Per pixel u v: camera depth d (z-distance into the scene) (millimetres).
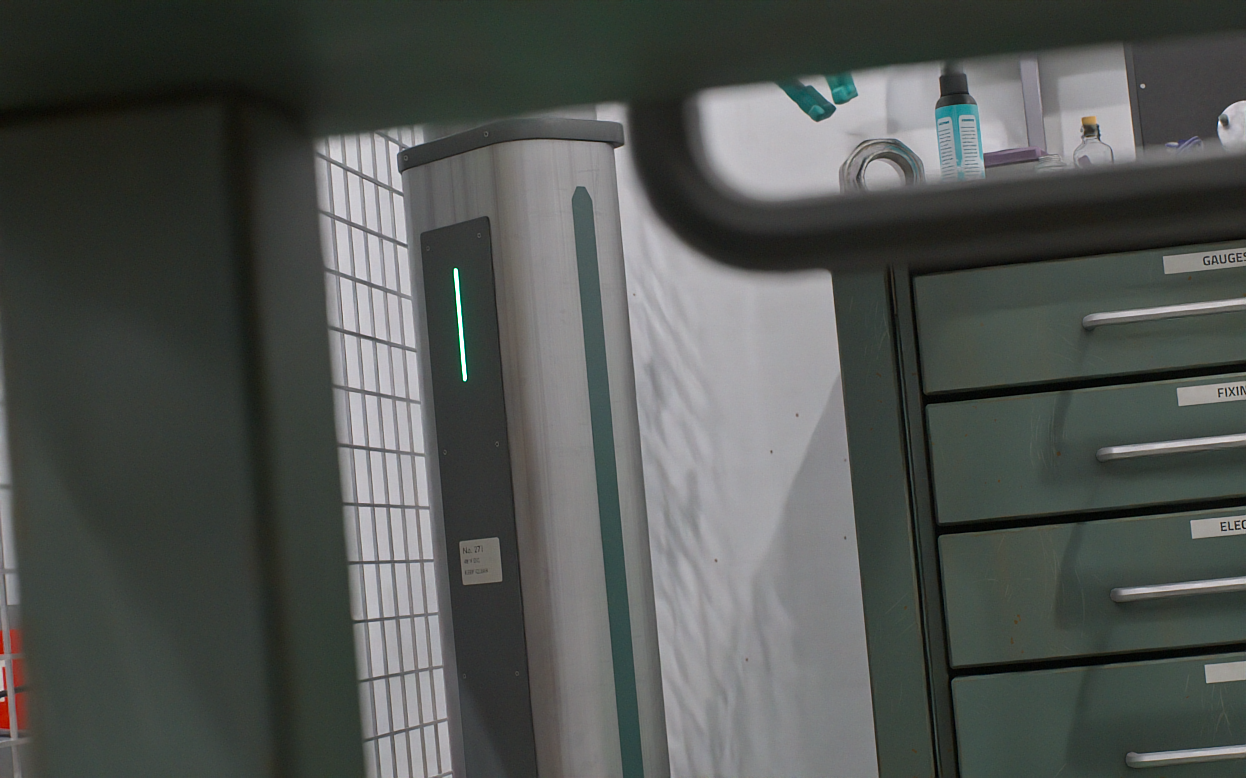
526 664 1887
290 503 364
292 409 369
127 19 319
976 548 2337
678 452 3061
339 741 374
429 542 3111
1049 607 2321
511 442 1898
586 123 1932
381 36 343
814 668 3014
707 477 3053
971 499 2341
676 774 3037
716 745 3030
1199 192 407
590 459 1897
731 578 3040
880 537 2367
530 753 1883
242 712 354
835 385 3032
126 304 362
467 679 1935
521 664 1889
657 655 1922
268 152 370
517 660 1892
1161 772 2293
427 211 1969
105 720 358
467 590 1934
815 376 3037
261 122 369
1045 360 2337
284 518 361
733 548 3042
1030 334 2341
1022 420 2337
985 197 414
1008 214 413
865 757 2996
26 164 366
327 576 377
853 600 3011
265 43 341
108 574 359
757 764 3020
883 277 2382
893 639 2359
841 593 3014
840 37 370
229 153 361
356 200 3157
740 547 3040
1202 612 2295
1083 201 410
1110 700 2306
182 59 345
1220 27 385
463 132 1933
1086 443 2325
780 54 379
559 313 1896
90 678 359
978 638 2332
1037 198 412
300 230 382
